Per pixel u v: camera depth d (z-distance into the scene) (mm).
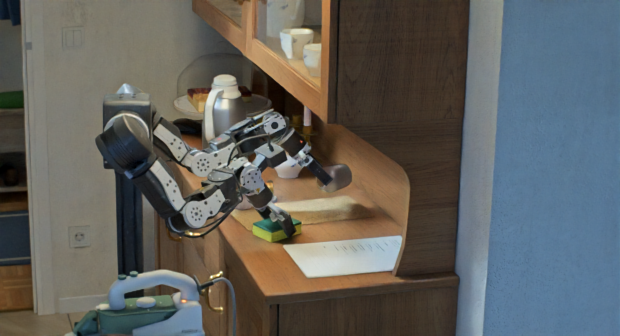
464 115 2853
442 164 2869
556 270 2842
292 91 3009
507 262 2800
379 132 2803
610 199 2831
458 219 2925
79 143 4735
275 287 2842
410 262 2916
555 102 2722
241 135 3218
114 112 2932
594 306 2900
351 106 2767
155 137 3141
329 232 3193
